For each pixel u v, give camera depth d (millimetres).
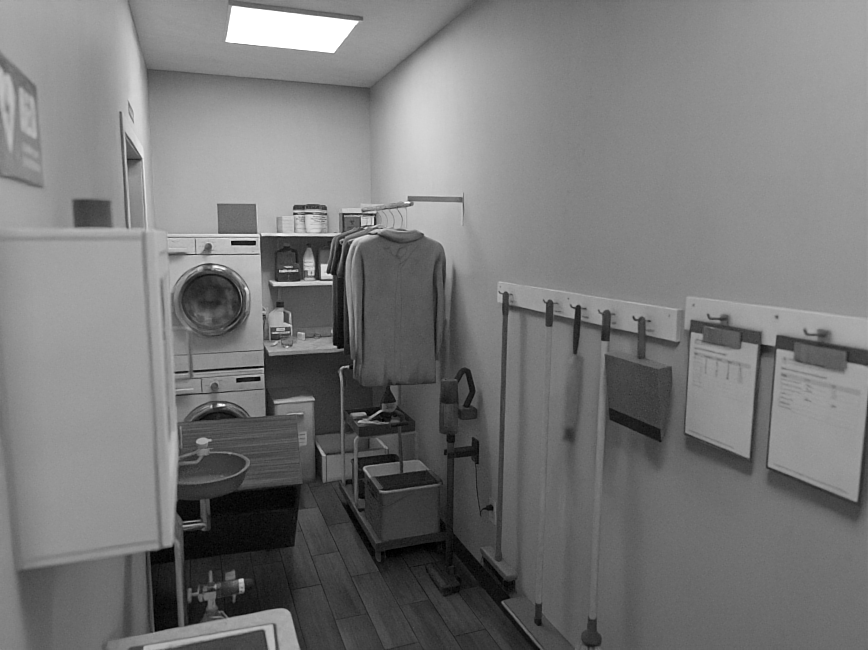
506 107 2697
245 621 1519
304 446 4389
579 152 2208
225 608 2947
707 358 1658
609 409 2010
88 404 812
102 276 799
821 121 1361
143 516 853
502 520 2907
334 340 3877
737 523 1623
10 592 787
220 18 3187
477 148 2985
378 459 4070
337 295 3731
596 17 2084
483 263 2978
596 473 2089
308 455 4408
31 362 784
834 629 1384
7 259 762
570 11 2222
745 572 1606
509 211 2712
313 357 4793
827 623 1399
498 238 2821
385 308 3265
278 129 4497
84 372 806
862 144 1280
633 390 1876
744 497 1599
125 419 830
